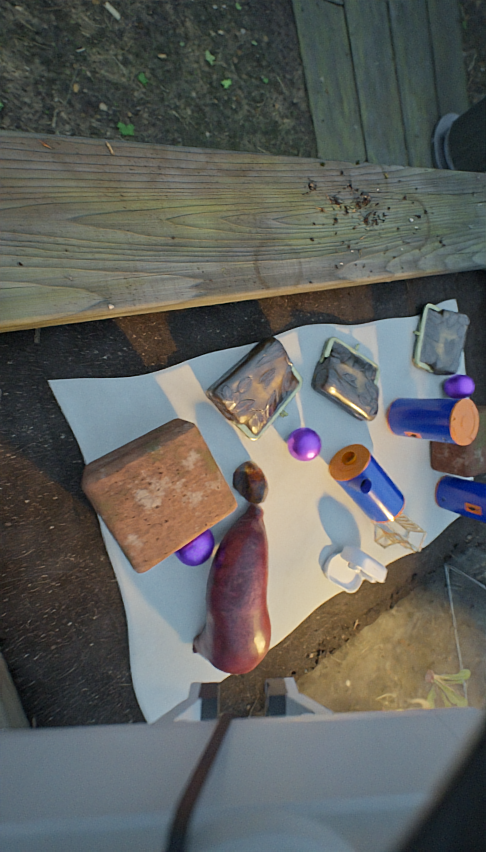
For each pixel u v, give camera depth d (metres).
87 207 0.240
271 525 0.402
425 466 0.531
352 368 0.423
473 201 0.451
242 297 0.309
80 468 0.308
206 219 0.281
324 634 0.451
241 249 0.297
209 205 0.282
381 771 0.096
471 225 0.447
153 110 0.837
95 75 0.775
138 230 0.257
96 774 0.095
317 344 0.421
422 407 0.432
